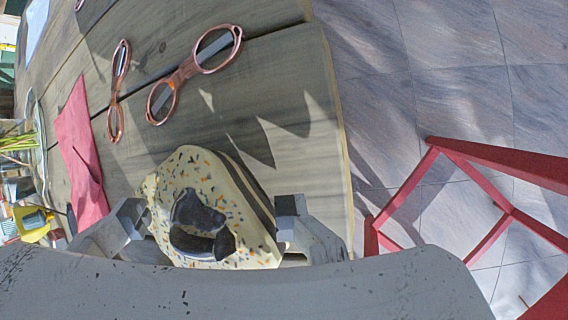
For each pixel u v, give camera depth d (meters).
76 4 0.205
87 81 0.204
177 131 0.151
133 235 0.095
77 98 0.212
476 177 0.570
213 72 0.131
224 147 0.138
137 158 0.174
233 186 0.098
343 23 0.786
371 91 0.791
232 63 0.129
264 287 0.054
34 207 0.357
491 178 0.649
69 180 0.263
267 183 0.131
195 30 0.136
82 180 0.223
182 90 0.145
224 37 0.125
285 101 0.120
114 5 0.174
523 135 0.574
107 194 0.208
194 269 0.060
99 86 0.192
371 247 0.583
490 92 0.613
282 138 0.124
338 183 0.116
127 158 0.181
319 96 0.114
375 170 0.824
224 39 0.125
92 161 0.206
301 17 0.113
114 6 0.173
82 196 0.227
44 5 0.290
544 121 0.526
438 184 0.738
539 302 0.096
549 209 0.541
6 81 2.724
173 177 0.100
